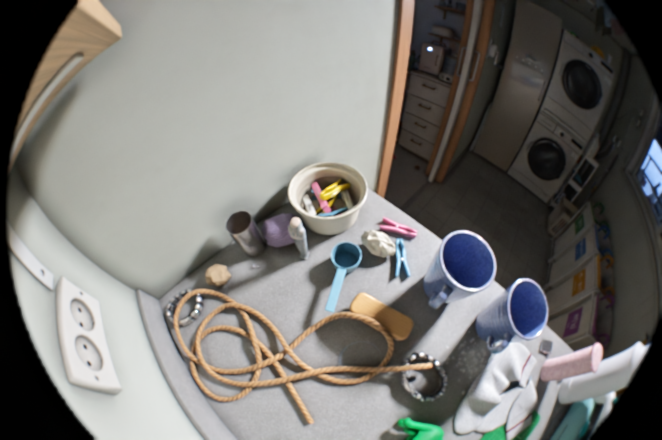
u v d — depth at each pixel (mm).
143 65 111
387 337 238
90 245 136
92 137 99
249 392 206
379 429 175
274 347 257
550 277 1001
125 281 207
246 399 198
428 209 1517
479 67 890
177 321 244
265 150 321
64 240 88
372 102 442
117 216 169
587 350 94
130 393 72
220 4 127
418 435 147
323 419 188
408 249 362
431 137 1644
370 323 247
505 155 1698
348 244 343
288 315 290
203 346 242
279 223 344
